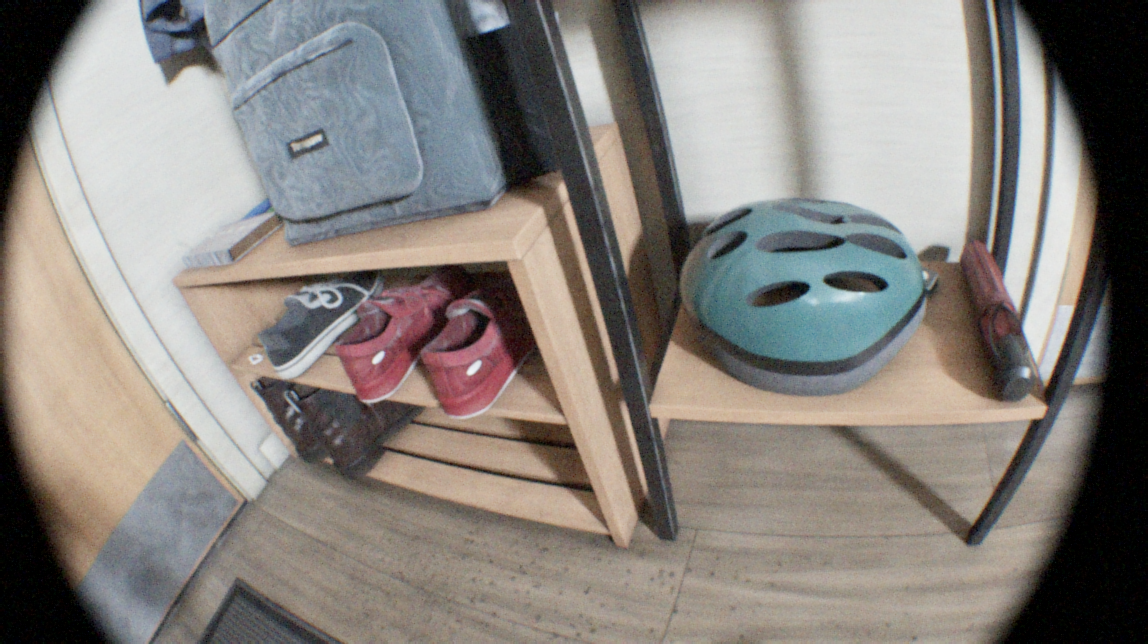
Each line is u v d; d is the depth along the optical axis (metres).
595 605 0.569
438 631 0.581
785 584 0.508
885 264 0.369
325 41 0.347
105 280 0.595
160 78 0.653
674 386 0.484
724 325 0.440
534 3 0.283
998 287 0.361
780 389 0.429
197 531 0.742
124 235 0.637
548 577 0.622
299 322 0.701
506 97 0.414
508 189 0.477
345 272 0.979
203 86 0.750
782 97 0.495
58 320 0.511
